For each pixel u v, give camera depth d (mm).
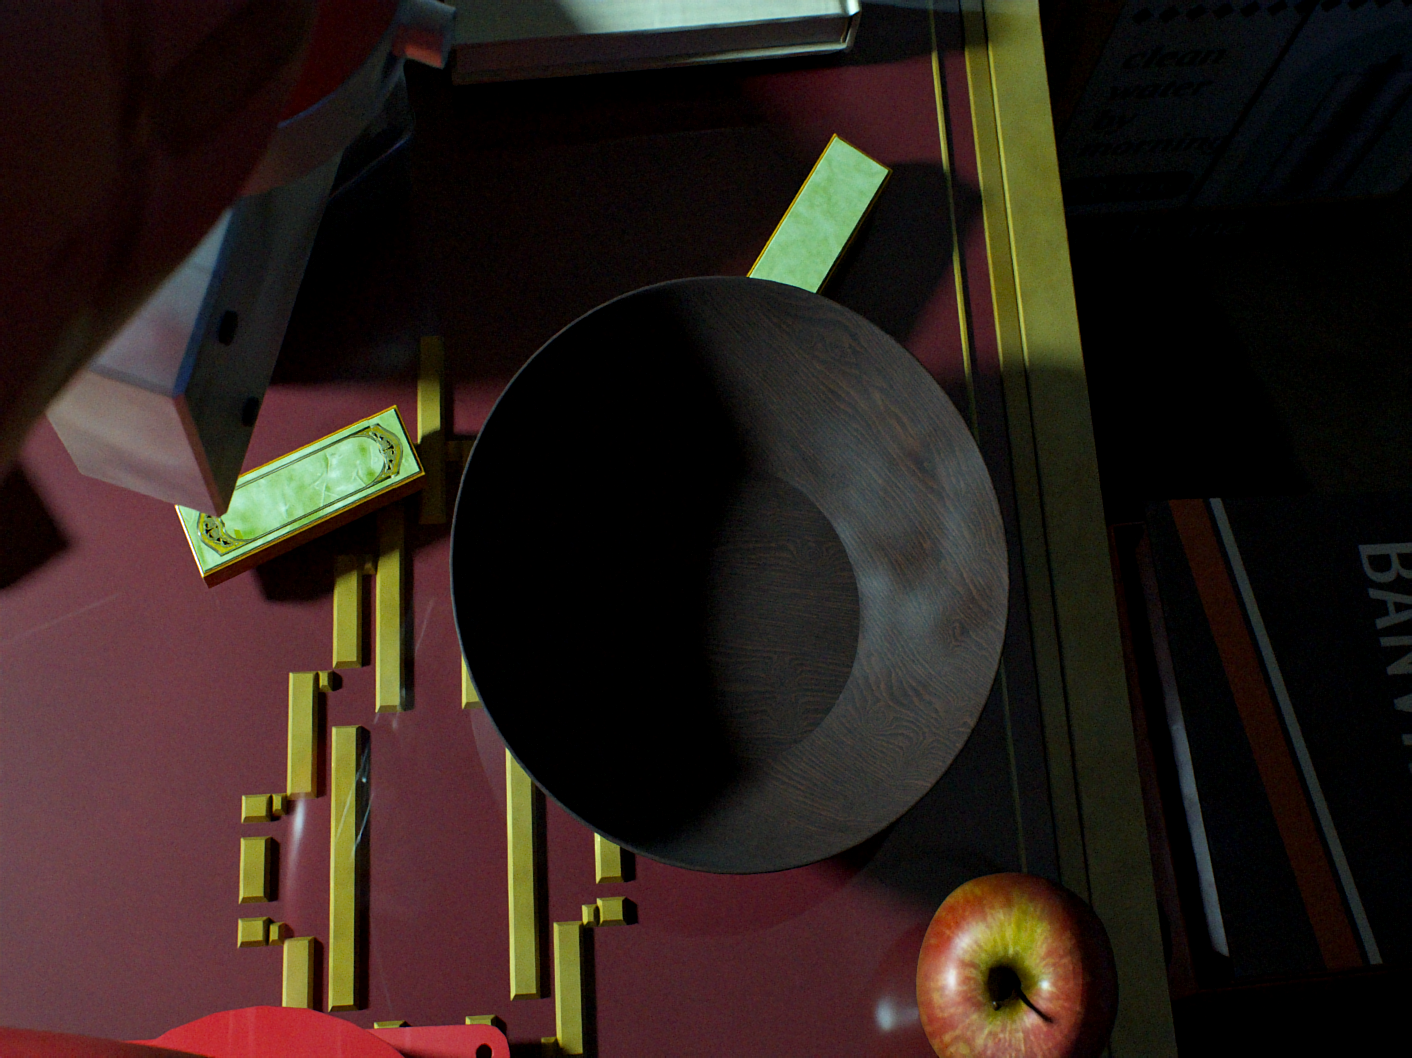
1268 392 1309
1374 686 765
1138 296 1326
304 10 168
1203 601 761
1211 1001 787
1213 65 1107
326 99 283
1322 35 1091
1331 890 730
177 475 351
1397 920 732
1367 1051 1076
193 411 317
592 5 634
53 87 112
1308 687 758
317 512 580
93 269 125
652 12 635
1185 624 755
